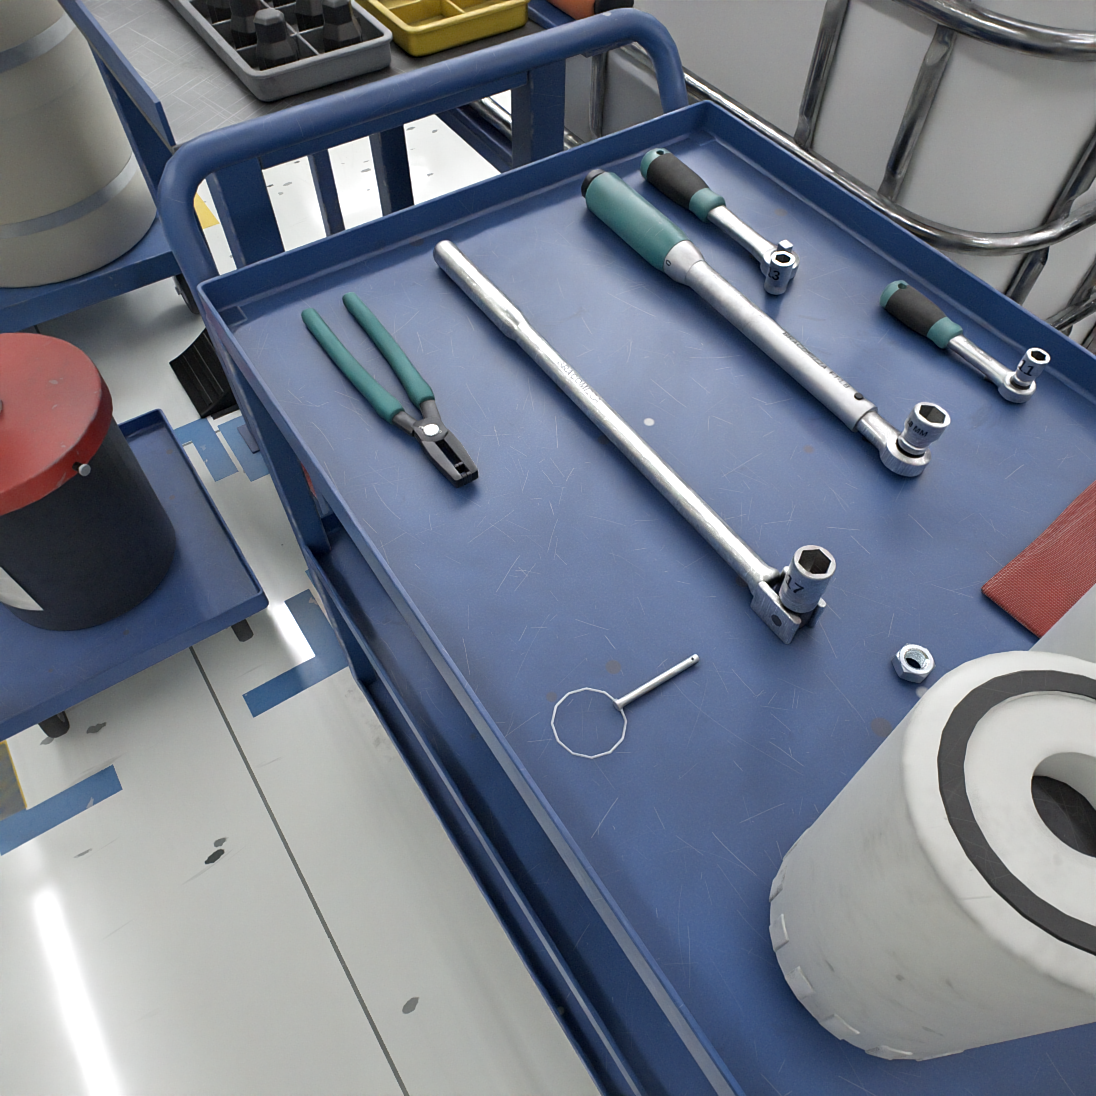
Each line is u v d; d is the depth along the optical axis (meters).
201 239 0.708
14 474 1.086
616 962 0.735
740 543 0.553
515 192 0.805
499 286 0.737
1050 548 0.570
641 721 0.504
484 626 0.541
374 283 0.738
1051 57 0.785
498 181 0.785
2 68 1.438
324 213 1.987
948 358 0.688
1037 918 0.235
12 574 1.214
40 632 1.355
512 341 0.696
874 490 0.608
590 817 0.471
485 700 0.511
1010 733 0.269
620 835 0.466
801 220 0.796
